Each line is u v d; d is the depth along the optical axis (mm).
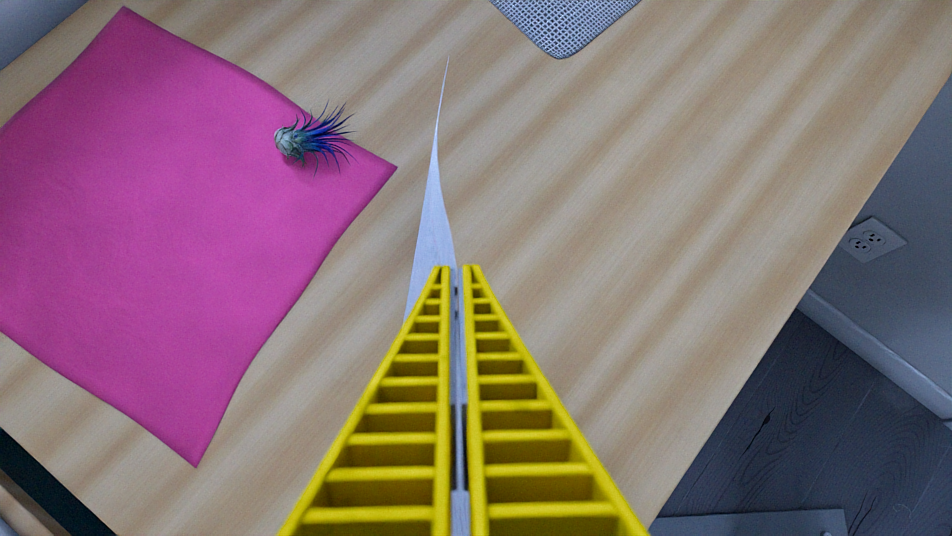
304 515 89
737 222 651
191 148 620
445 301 149
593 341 604
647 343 608
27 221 587
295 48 659
